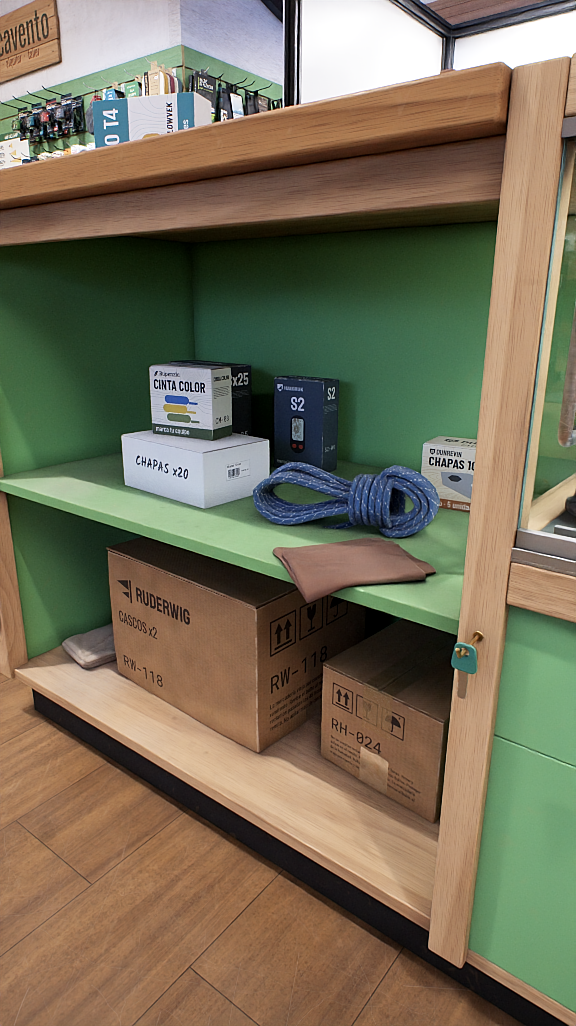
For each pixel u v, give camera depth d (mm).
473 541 570
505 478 539
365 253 1142
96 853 951
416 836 848
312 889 895
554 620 554
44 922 845
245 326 1344
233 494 1007
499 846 644
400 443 1189
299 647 1019
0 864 932
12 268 1093
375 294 1149
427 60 2668
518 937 656
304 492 1057
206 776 954
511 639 583
